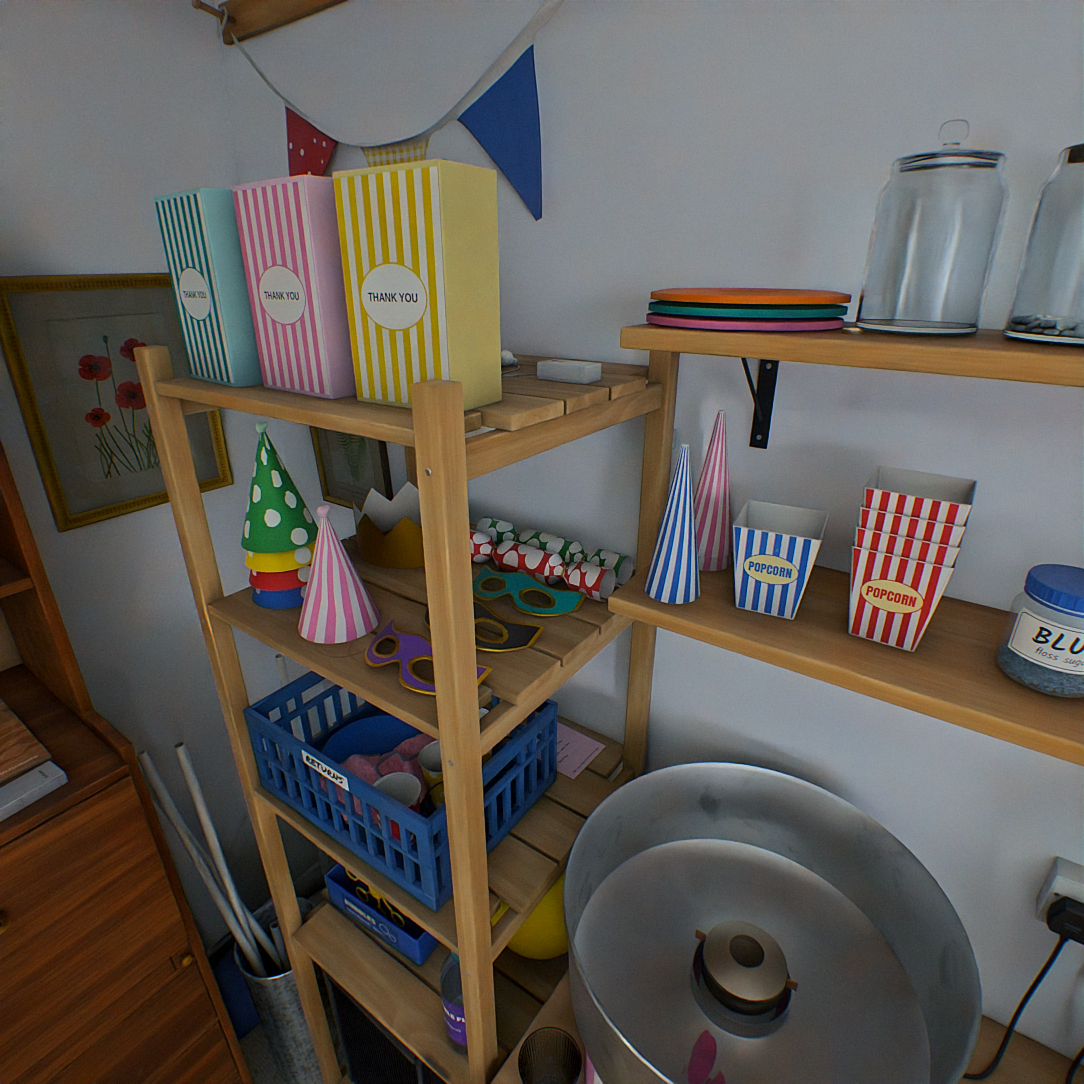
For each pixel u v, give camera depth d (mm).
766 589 723
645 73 788
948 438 727
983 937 899
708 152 777
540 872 907
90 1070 999
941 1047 688
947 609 749
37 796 858
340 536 1530
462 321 570
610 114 831
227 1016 1217
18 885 832
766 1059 733
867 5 639
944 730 839
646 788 939
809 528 756
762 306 599
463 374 588
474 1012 832
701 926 890
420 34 955
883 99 658
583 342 968
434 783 969
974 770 832
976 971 661
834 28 662
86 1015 955
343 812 898
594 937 876
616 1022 773
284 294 650
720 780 964
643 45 778
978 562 751
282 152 1216
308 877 1947
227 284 694
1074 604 559
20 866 829
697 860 992
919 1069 709
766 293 593
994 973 907
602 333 945
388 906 1179
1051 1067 864
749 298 588
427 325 567
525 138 870
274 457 856
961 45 607
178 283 749
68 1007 928
